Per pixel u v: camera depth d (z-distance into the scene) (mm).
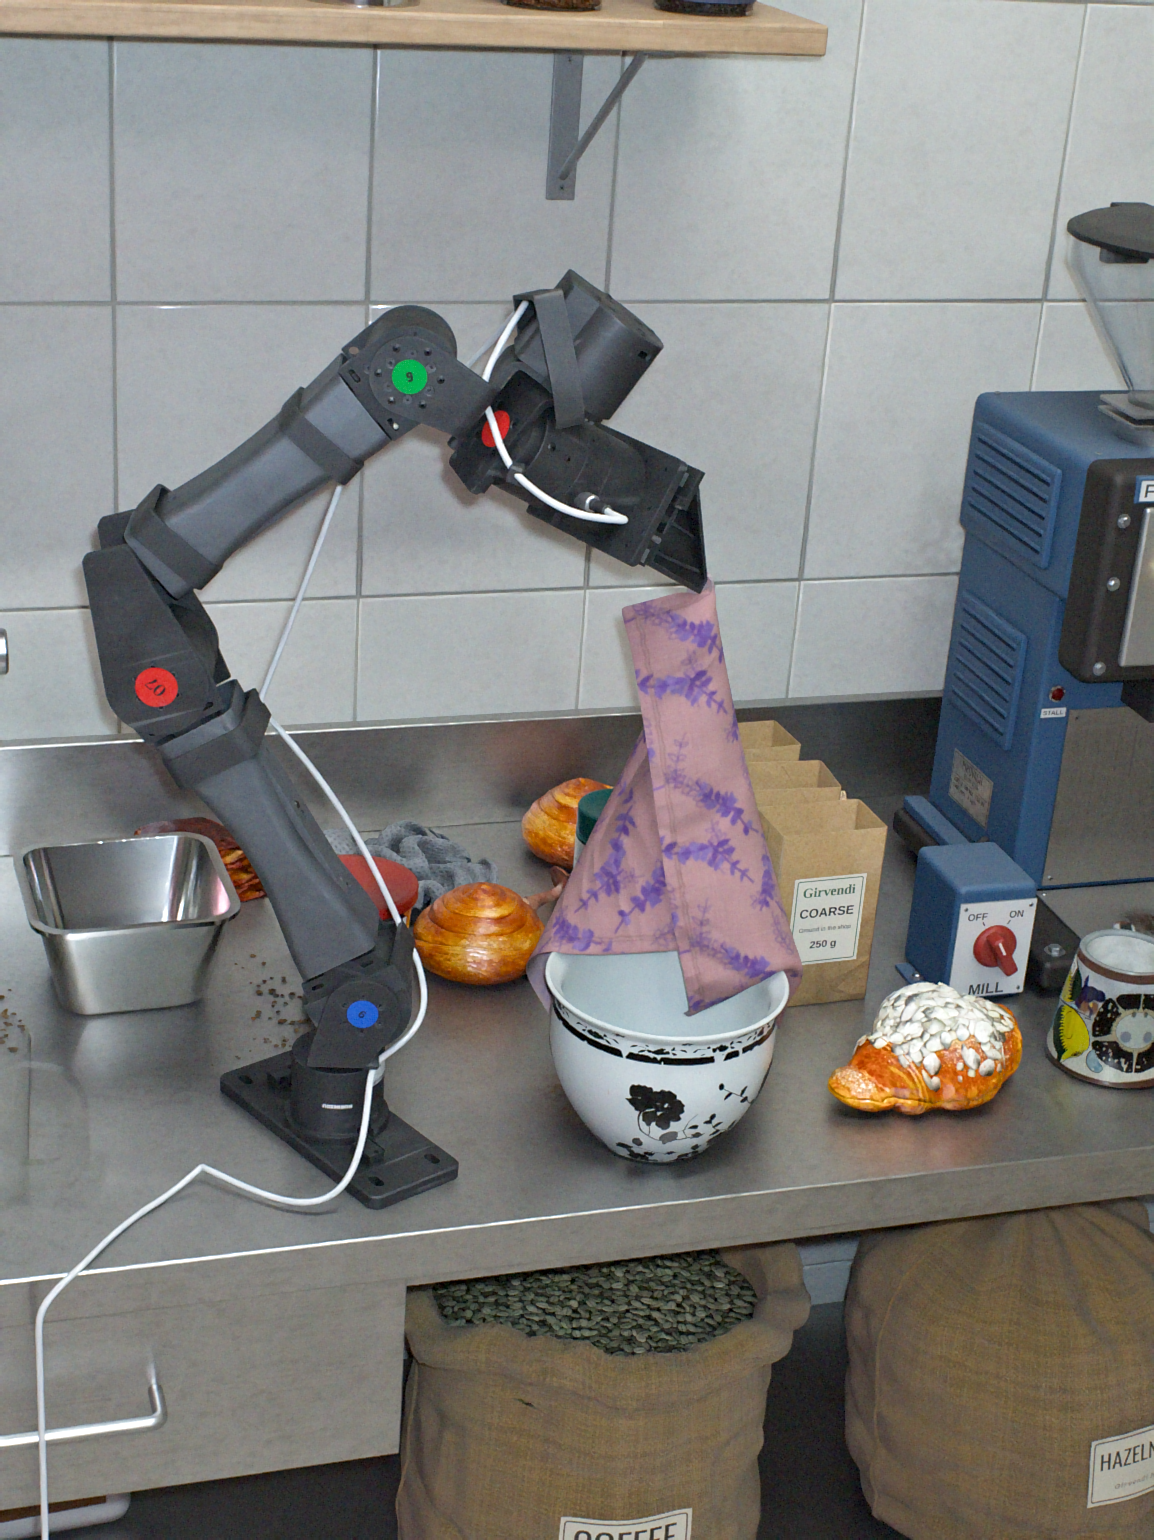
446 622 2064
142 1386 1572
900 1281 2051
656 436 2050
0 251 1829
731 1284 2053
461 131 1894
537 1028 1807
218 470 1458
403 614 2050
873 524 2146
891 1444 2100
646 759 1629
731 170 1971
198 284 1883
